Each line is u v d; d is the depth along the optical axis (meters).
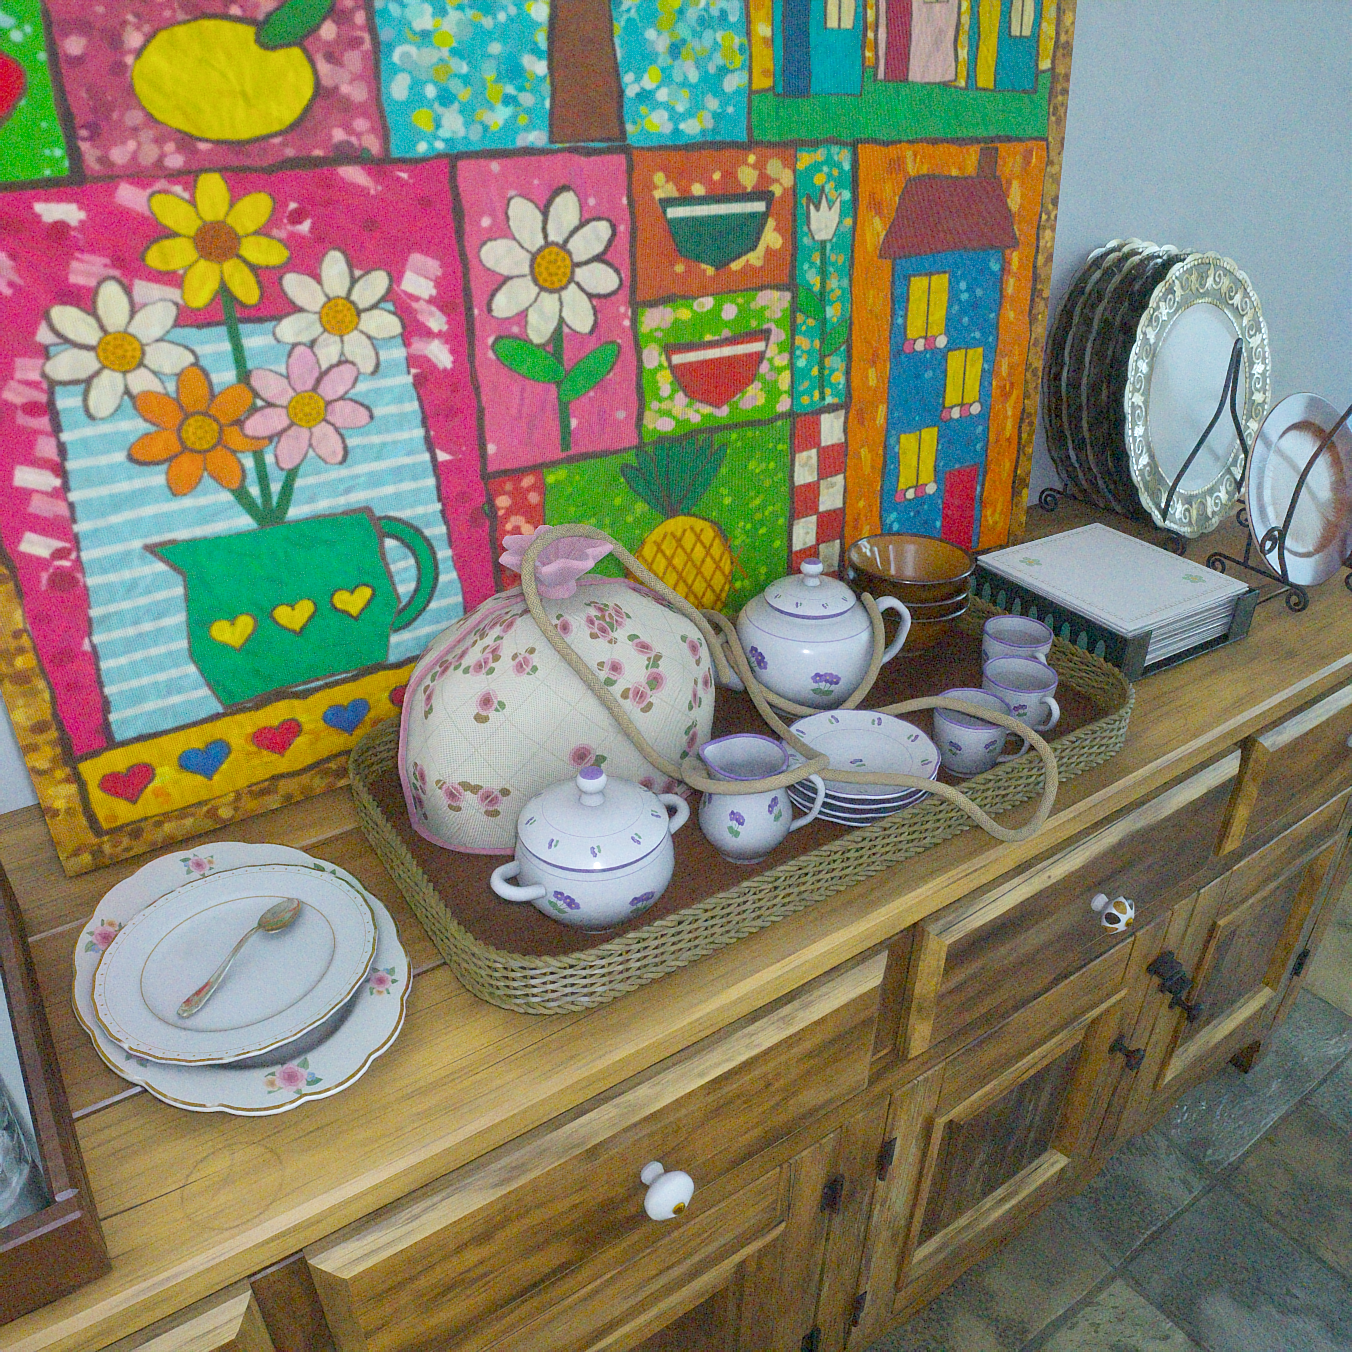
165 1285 0.488
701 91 0.791
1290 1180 1.494
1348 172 1.507
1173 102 1.225
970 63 0.925
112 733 0.716
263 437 0.704
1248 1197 1.472
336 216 0.679
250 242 0.656
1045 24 0.957
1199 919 1.181
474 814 0.718
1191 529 1.259
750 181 0.843
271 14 0.615
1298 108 1.372
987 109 0.955
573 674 0.700
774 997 0.679
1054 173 1.033
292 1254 0.575
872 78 0.873
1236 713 0.936
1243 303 1.243
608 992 0.627
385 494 0.767
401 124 0.681
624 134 0.769
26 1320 0.466
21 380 0.612
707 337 0.874
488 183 0.727
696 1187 0.749
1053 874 0.869
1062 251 1.223
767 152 0.842
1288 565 1.111
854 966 0.766
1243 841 1.096
